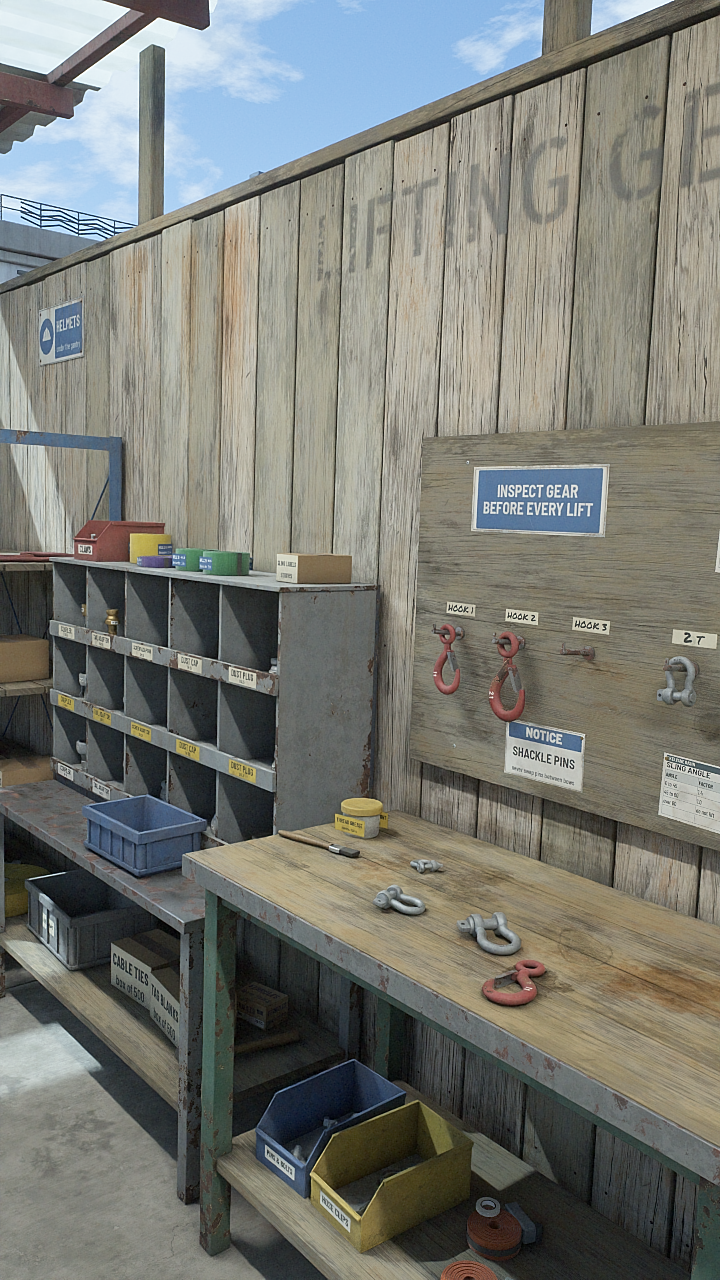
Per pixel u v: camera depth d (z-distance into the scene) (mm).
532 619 2114
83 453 3816
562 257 2049
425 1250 1927
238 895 1954
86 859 2645
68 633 3216
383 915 1825
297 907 1848
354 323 2560
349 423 2596
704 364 1818
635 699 1928
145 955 2874
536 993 1521
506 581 2165
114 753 3242
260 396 2898
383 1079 2277
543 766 2111
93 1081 2865
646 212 1893
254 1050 2605
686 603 1833
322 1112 2301
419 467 2404
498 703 2140
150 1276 2144
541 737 2111
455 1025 1504
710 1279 1242
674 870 1922
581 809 2042
